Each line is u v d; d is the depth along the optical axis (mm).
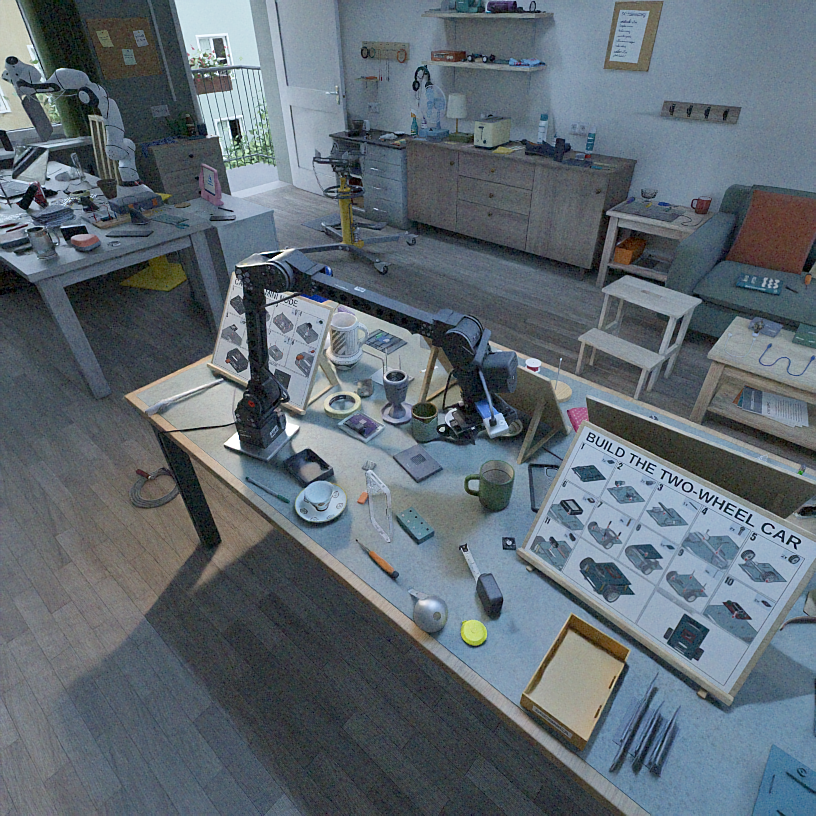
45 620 1821
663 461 963
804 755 832
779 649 966
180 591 1904
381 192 4772
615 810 788
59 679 1662
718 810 777
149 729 1543
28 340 3346
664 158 3523
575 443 1064
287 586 1915
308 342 1502
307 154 5608
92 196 3273
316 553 1148
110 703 1602
